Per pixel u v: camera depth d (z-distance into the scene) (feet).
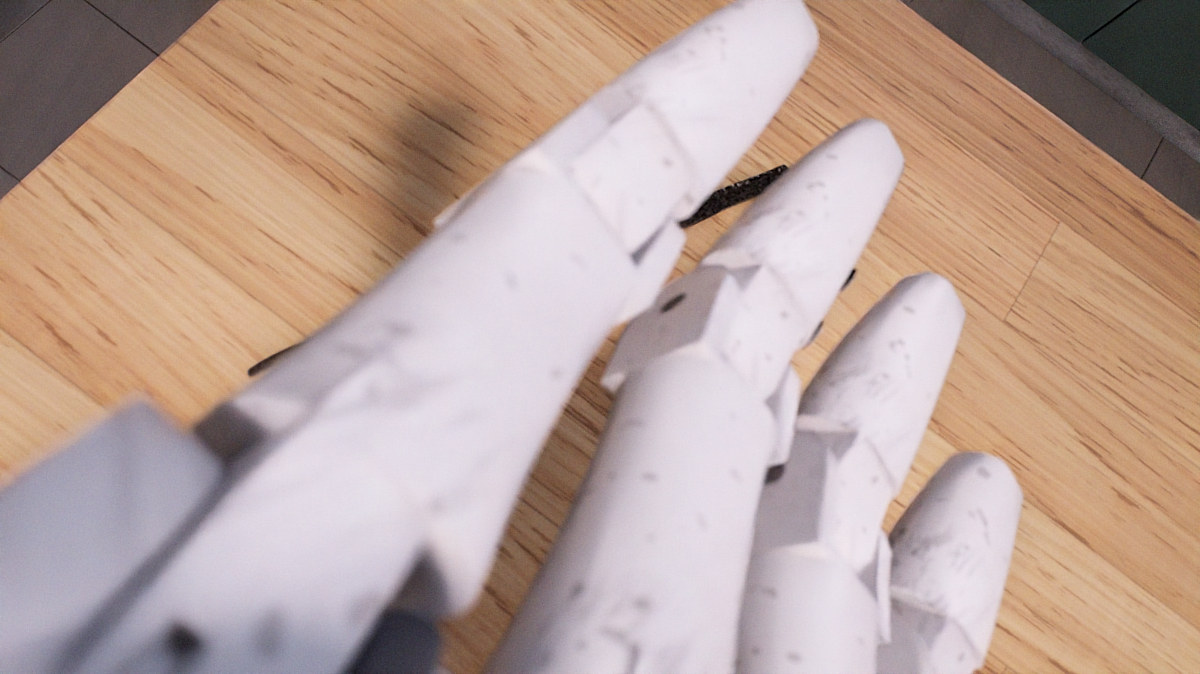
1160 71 3.942
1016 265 0.648
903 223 0.640
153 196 0.549
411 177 0.582
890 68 0.674
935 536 0.237
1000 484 0.252
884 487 0.224
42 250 0.529
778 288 0.212
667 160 0.182
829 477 0.200
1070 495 0.607
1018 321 0.636
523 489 0.543
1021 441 0.611
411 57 0.605
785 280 0.208
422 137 0.591
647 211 0.171
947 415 0.606
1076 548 0.598
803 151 0.641
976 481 0.251
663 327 0.194
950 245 0.642
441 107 0.599
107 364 0.519
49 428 0.504
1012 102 0.686
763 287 0.208
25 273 0.524
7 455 0.497
